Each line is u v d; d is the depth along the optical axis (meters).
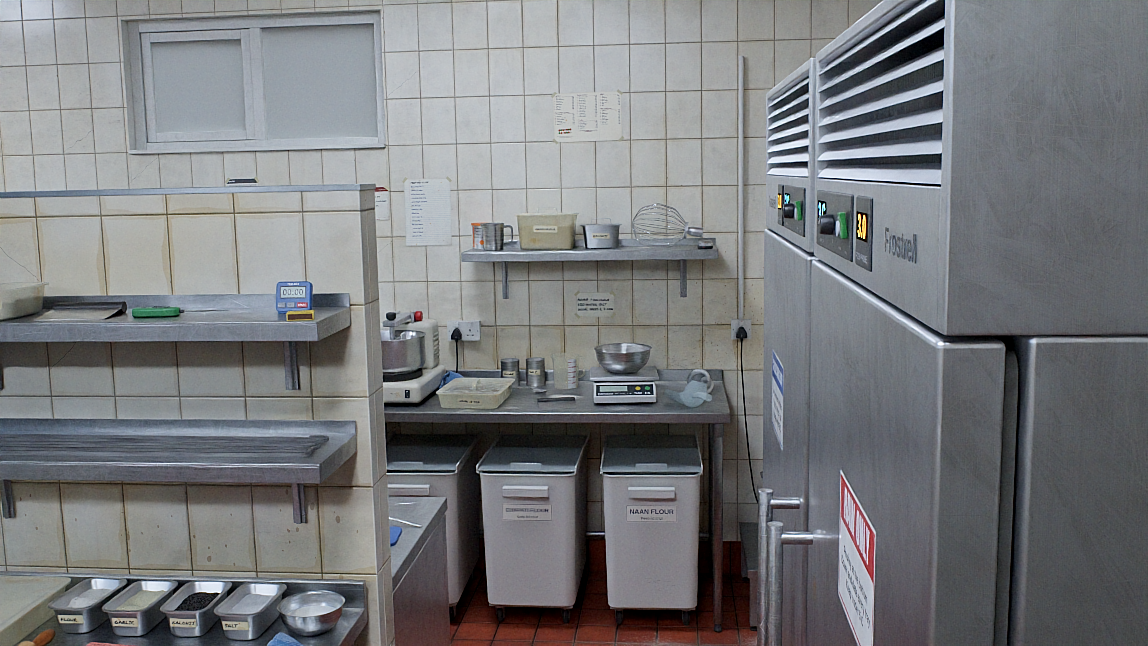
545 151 4.653
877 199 0.991
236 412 2.361
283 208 2.286
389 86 4.680
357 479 2.354
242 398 2.355
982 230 0.740
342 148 4.723
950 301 0.749
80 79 4.812
